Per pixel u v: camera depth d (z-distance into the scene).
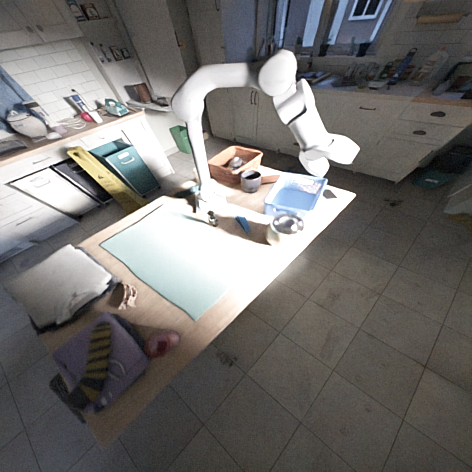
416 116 1.455
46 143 1.427
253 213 0.783
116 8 1.464
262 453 0.904
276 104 0.375
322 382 1.047
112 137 1.709
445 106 1.326
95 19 1.465
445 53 1.287
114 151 2.001
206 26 1.785
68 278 0.606
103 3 1.463
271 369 1.104
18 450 0.989
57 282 0.599
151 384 0.453
